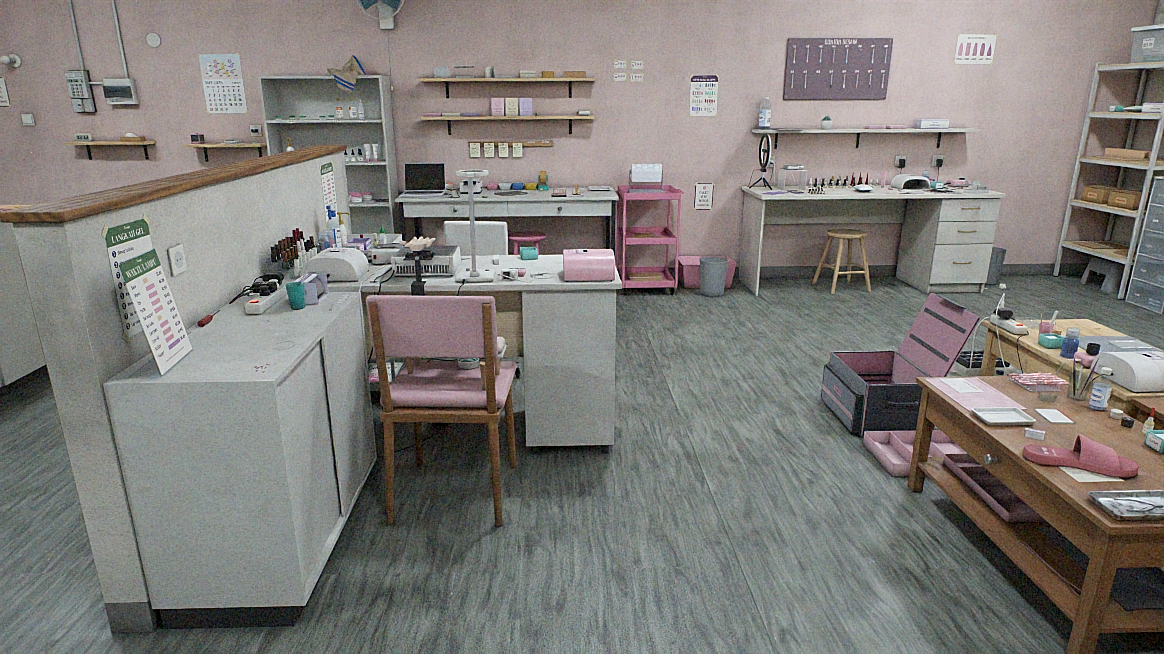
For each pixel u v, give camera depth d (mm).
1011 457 2160
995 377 2719
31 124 5560
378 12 5395
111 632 2089
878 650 2008
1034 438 2236
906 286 5823
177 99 5542
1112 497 1896
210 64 5472
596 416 3046
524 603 2201
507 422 2926
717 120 5702
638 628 2095
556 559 2409
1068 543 2259
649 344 4491
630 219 5923
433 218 5876
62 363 1833
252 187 2815
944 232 5440
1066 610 1970
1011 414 2387
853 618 2132
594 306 2898
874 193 5395
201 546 2019
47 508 2722
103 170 5688
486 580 2306
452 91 5581
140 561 2027
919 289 5713
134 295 1846
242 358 2037
